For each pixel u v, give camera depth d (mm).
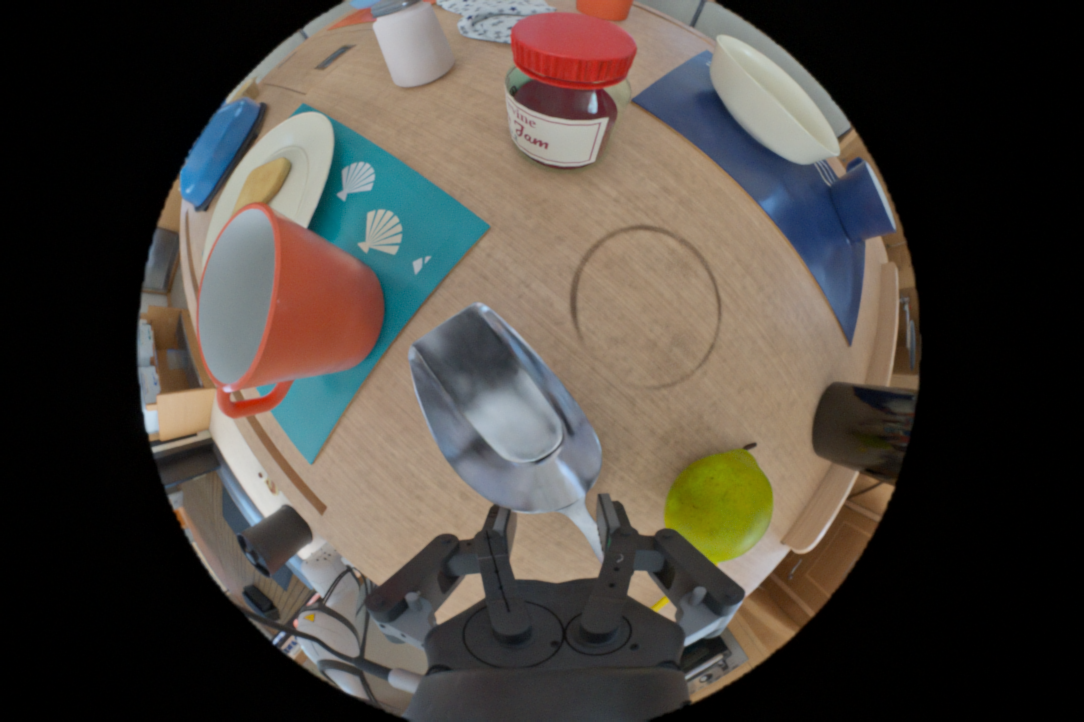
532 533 169
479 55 171
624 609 68
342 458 171
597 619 60
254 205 74
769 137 131
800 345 166
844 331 161
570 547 169
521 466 164
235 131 129
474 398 142
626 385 169
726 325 168
